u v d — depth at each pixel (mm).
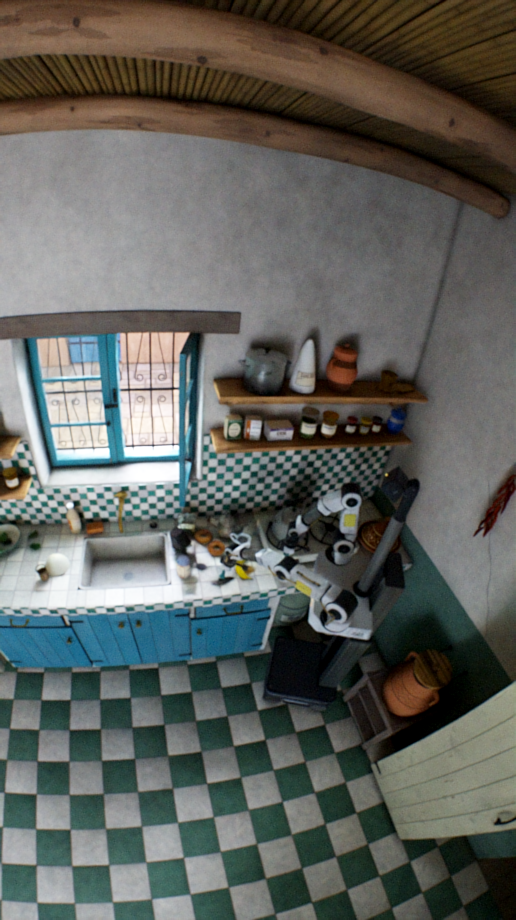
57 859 1026
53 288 1314
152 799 1416
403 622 2117
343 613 1243
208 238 1364
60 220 1170
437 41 365
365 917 913
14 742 1497
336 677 1804
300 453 2117
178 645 2002
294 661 2048
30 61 481
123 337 6046
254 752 1725
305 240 1451
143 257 1346
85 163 1071
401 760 1382
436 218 1486
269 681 1923
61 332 1420
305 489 2297
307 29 410
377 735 1623
